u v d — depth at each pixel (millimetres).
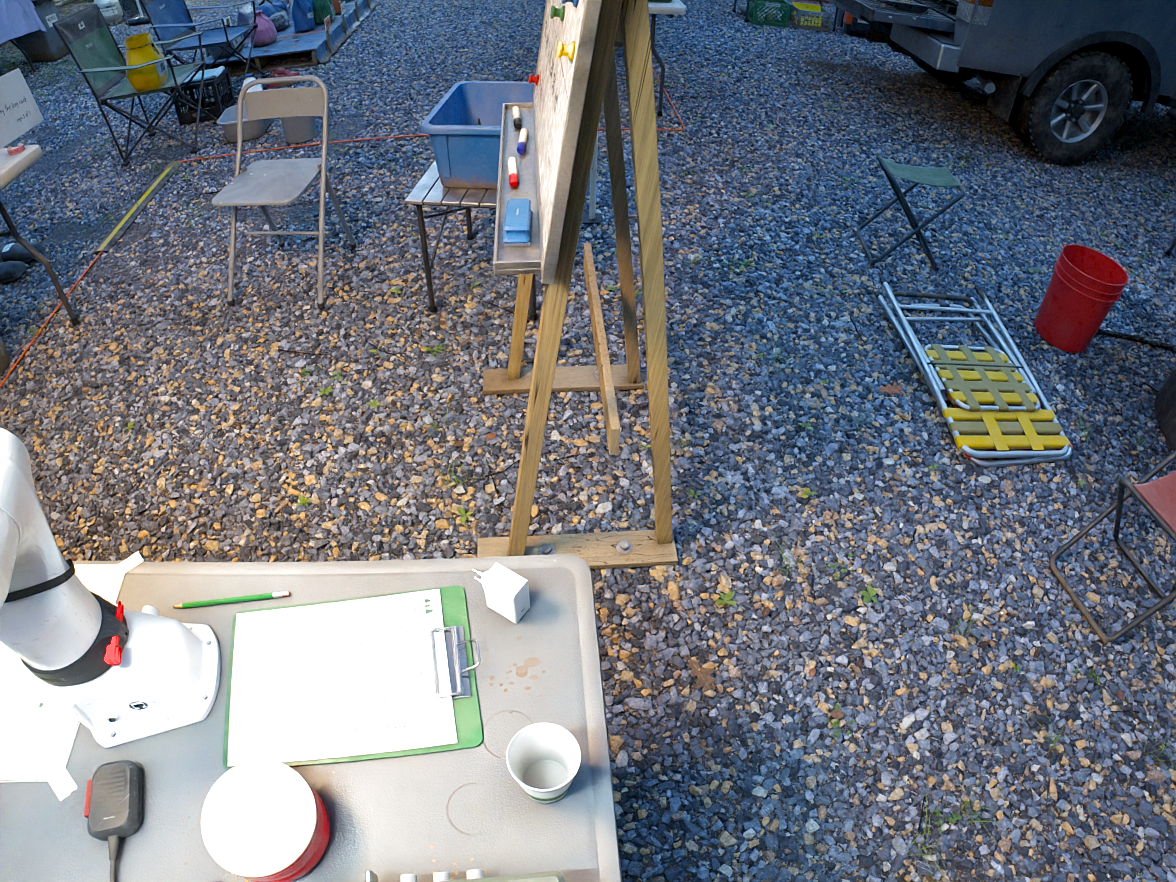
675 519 1944
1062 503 1995
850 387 2359
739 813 1379
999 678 1582
